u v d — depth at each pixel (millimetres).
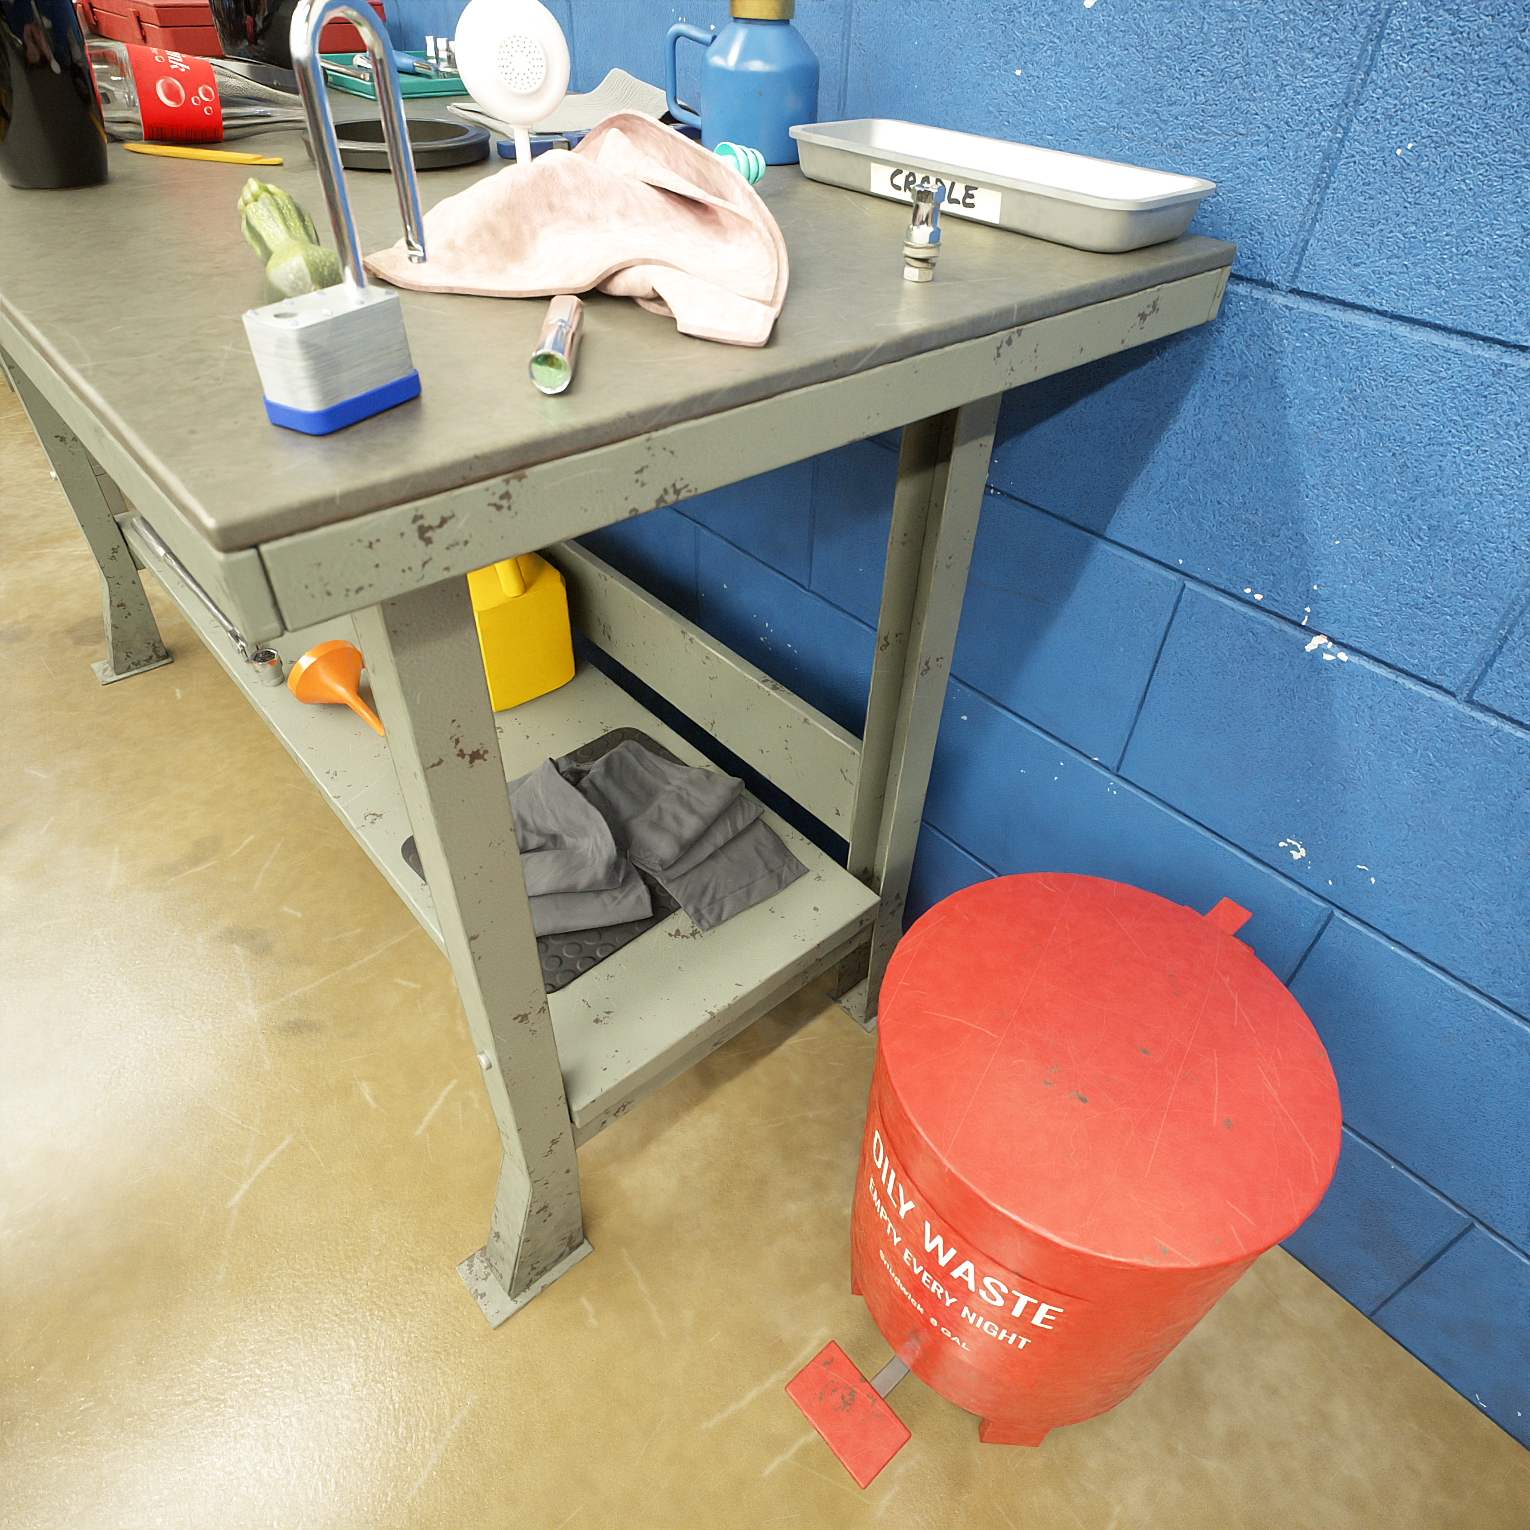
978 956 707
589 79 1029
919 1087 634
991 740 984
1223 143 609
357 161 667
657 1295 918
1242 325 644
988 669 947
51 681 1598
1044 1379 705
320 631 1309
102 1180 982
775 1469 818
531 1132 778
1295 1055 659
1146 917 745
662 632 1108
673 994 887
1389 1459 838
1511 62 496
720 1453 825
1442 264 551
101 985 1157
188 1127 1027
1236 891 835
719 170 534
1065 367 545
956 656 972
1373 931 754
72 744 1482
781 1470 817
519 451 345
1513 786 636
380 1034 1120
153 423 341
